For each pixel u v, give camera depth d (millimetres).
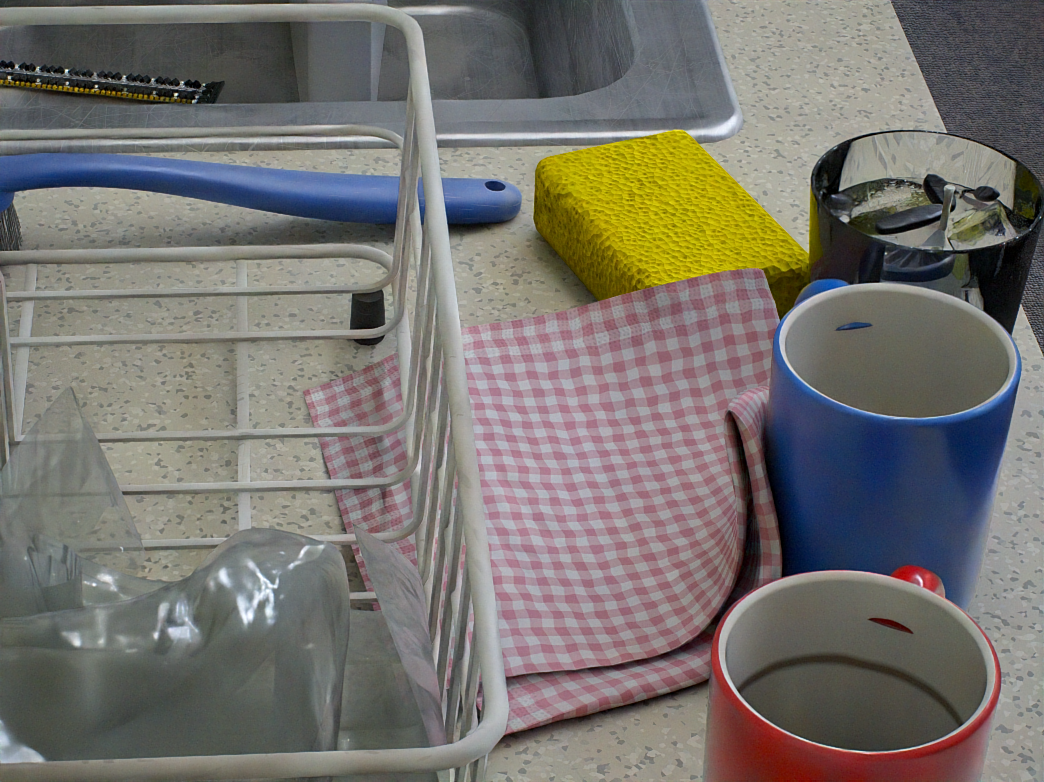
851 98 1197
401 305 988
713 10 1261
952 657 771
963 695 769
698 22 1242
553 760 848
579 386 994
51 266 1065
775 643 784
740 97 1195
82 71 1531
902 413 926
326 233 1092
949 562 879
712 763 756
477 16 1607
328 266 1072
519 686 865
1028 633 905
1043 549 942
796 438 863
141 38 1572
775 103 1191
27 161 1054
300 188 1076
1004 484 972
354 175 1092
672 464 968
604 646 882
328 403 992
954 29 3175
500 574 900
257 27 1588
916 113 1189
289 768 664
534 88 1537
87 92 1515
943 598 769
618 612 899
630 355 1002
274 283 1061
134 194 1111
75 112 1159
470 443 772
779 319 1009
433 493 850
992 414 849
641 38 1231
